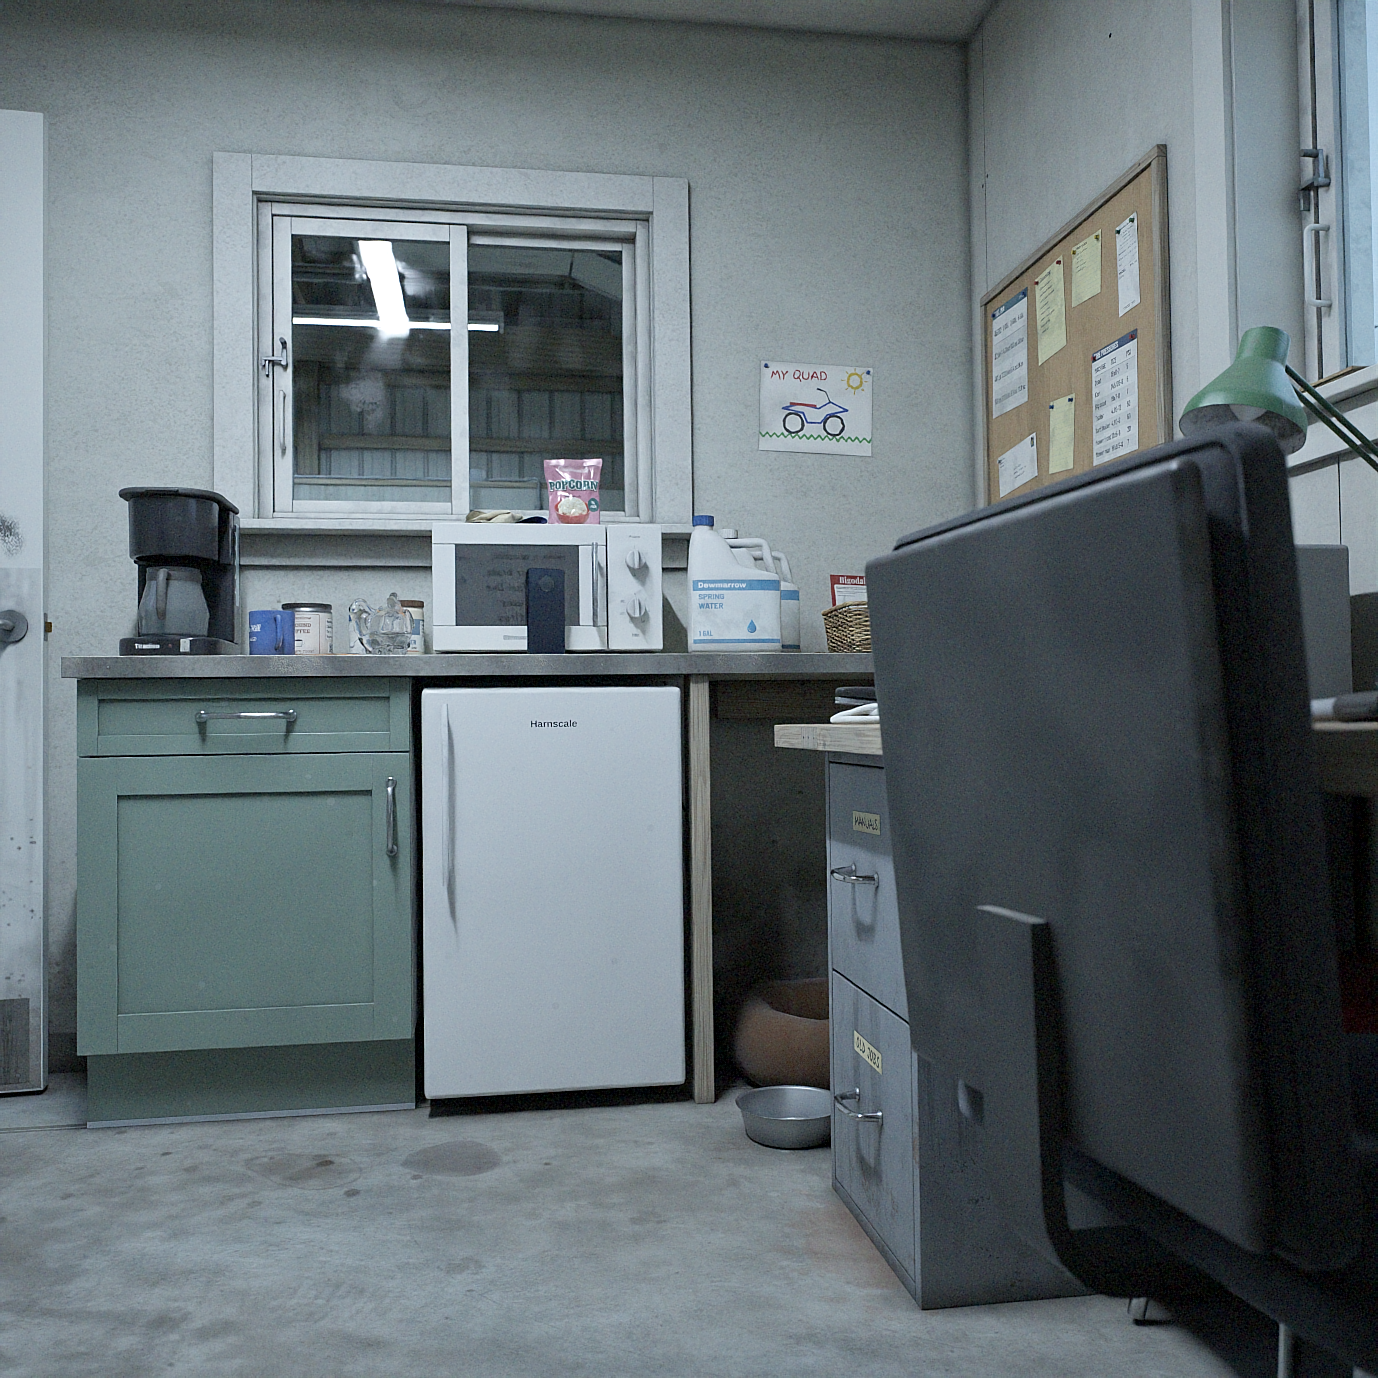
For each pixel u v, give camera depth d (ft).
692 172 9.676
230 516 8.267
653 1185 6.507
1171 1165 2.184
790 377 9.749
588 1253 5.686
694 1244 5.769
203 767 7.512
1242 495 1.992
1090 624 2.268
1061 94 8.396
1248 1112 1.996
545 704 7.774
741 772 9.611
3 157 8.339
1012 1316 5.037
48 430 8.888
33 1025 8.240
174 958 7.481
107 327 8.969
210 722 7.549
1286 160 6.477
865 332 9.862
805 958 9.649
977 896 2.795
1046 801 2.473
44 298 8.418
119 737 7.441
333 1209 6.241
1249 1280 2.234
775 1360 4.715
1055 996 2.509
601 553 8.164
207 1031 7.475
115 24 9.033
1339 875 5.441
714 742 9.584
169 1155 7.060
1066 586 2.333
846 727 5.220
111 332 8.972
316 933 7.613
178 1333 4.984
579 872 7.779
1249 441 1.988
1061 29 8.387
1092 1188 2.715
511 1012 7.691
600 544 8.166
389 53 9.336
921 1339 4.860
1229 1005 2.002
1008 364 9.194
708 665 7.913
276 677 7.655
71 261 8.942
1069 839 2.404
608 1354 4.775
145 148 9.043
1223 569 2.032
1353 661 5.590
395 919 7.664
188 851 7.510
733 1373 4.625
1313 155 6.278
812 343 9.791
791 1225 5.972
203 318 9.075
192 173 9.090
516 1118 7.642
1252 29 6.466
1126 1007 2.272
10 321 8.322
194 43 9.116
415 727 8.219
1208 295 6.598
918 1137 5.114
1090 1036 2.398
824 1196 6.329
